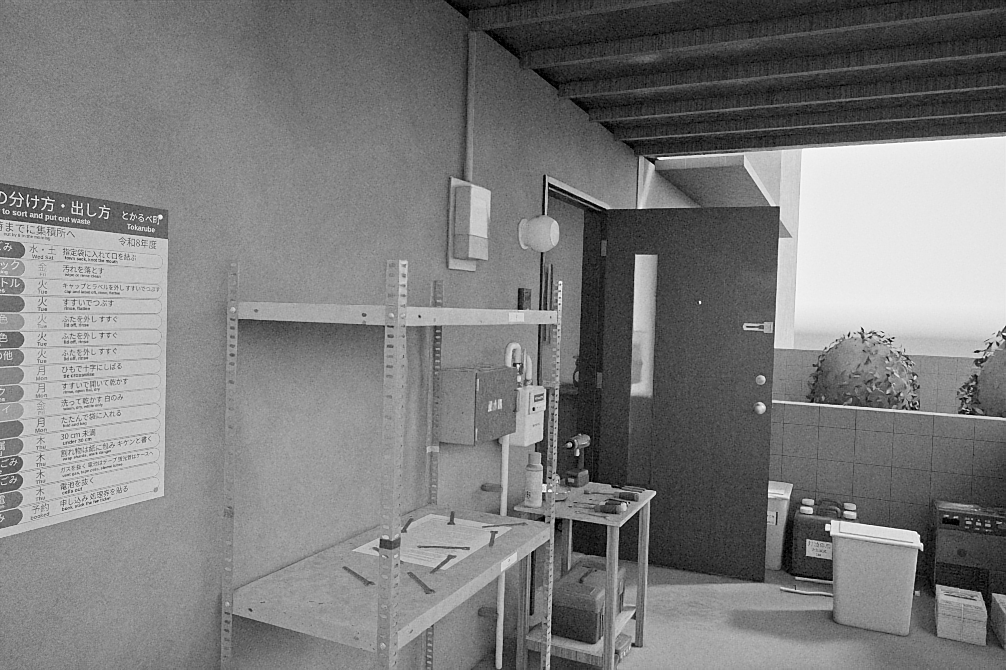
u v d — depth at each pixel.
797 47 2.953
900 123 4.041
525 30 2.861
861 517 4.331
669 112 3.763
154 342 1.526
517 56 3.217
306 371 1.963
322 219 1.996
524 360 2.988
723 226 4.019
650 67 3.247
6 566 1.274
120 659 1.486
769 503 4.176
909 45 2.895
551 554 2.313
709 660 3.071
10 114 1.249
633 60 3.164
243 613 1.660
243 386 1.759
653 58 3.131
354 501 2.181
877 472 4.291
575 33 2.876
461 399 2.567
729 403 4.026
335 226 2.048
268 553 1.860
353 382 2.153
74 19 1.344
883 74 3.245
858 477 4.334
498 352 3.042
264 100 1.783
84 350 1.387
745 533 4.010
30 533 1.310
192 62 1.586
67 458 1.365
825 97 3.451
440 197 2.563
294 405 1.925
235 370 1.656
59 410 1.348
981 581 3.770
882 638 3.335
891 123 4.047
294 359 1.918
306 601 1.660
